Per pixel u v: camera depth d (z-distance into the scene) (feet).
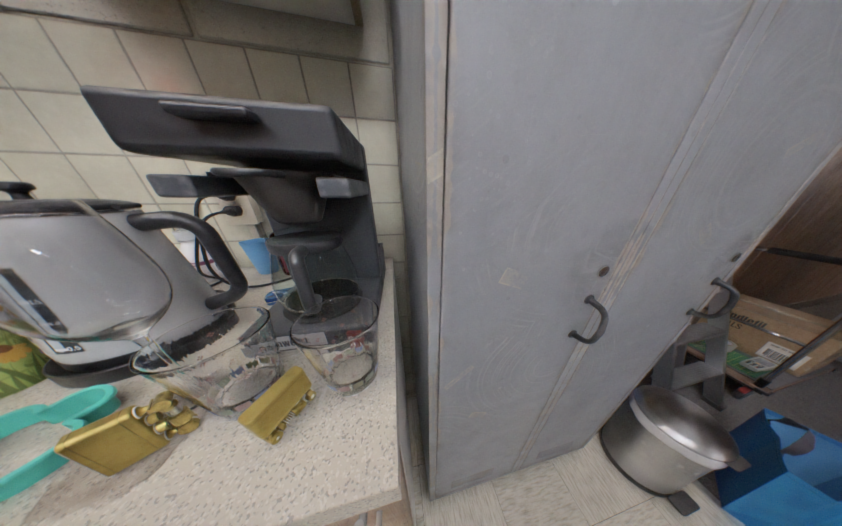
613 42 0.564
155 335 0.832
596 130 0.673
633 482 2.490
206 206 1.628
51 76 1.171
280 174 0.635
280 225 1.111
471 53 0.504
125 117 0.488
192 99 0.497
